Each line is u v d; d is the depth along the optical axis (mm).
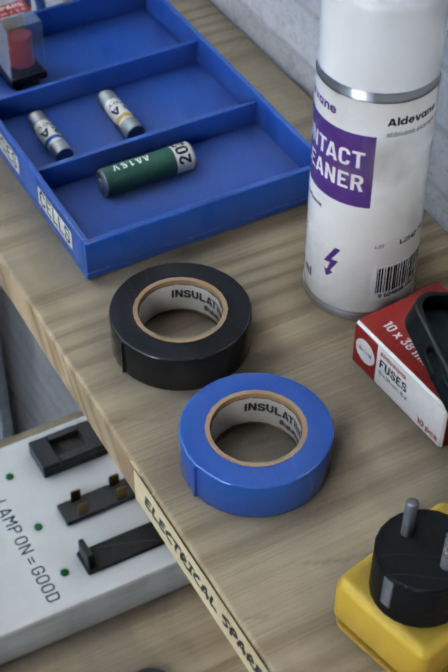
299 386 571
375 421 583
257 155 706
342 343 616
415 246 612
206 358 584
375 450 572
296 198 679
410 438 577
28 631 882
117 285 641
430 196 678
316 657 500
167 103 738
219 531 541
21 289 640
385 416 585
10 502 949
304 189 677
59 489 958
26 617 882
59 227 654
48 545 923
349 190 577
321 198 592
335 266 609
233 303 606
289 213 680
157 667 896
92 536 929
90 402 593
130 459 569
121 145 689
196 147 710
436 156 660
